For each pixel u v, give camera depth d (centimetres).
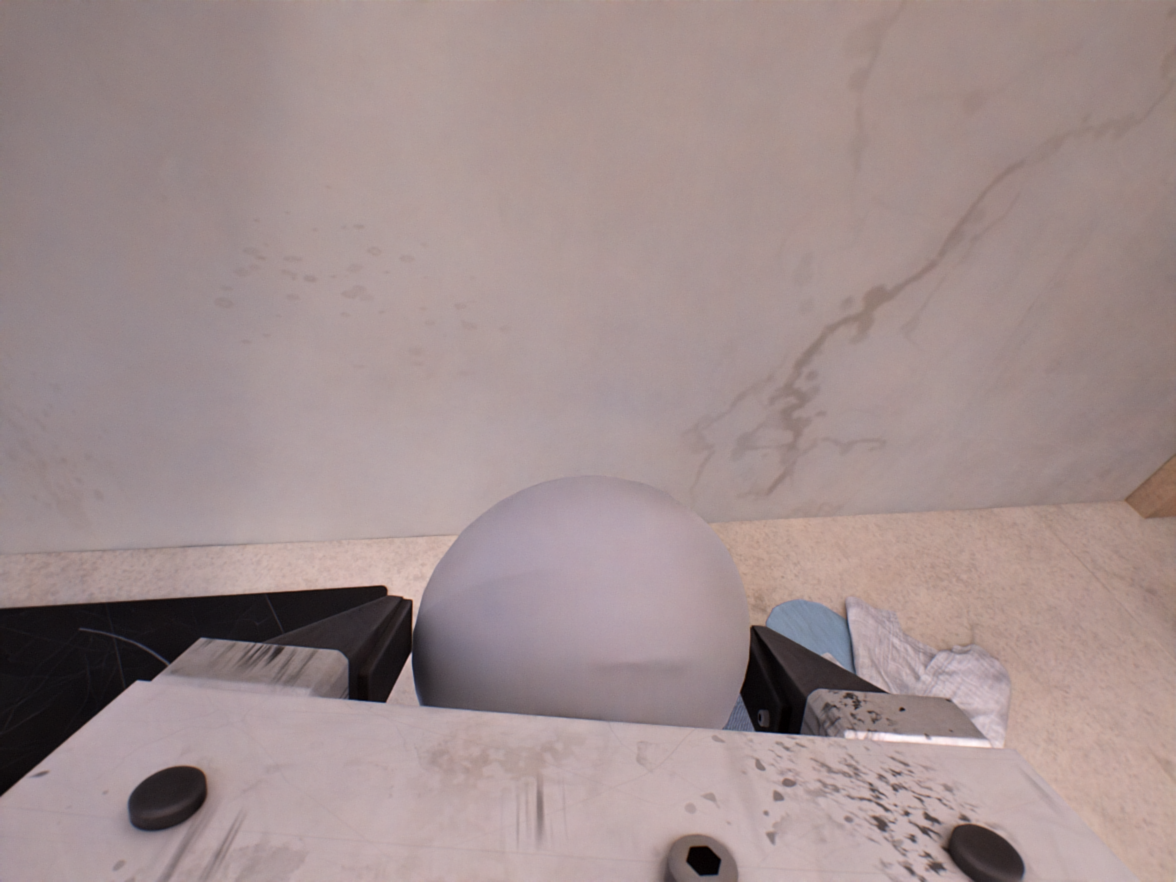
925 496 50.3
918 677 38.7
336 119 22.8
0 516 32.1
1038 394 43.9
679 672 9.0
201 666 8.0
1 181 21.8
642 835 5.5
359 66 21.8
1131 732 38.6
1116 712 39.6
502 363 32.2
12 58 19.5
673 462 40.6
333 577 36.8
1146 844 33.1
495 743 6.4
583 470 39.3
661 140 25.9
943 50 25.6
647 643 8.9
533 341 31.6
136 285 25.4
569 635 8.9
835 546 46.6
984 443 46.8
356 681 9.4
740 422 39.2
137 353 27.5
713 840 5.2
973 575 47.0
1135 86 28.5
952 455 47.0
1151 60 27.8
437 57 22.1
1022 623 44.1
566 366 33.2
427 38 21.6
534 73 23.1
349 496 36.5
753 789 6.1
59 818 5.0
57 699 28.5
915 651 40.2
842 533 47.9
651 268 30.1
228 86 21.3
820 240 31.0
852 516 49.6
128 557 35.2
